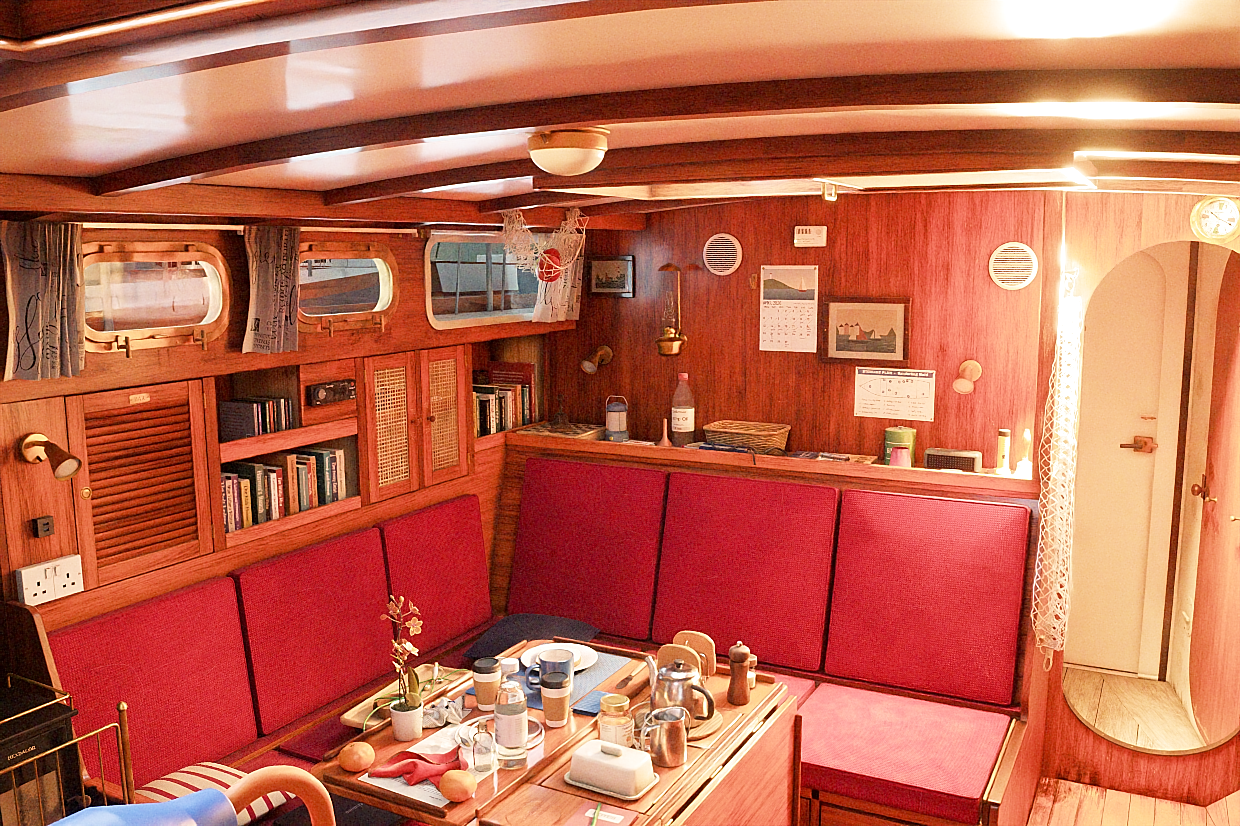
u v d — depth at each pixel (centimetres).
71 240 210.8
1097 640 433.7
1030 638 291.5
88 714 235.0
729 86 130.0
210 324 252.8
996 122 162.3
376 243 305.2
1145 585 421.8
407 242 318.3
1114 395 418.3
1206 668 357.8
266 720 282.0
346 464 327.9
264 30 86.4
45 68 101.3
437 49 108.0
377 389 347.8
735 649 232.2
